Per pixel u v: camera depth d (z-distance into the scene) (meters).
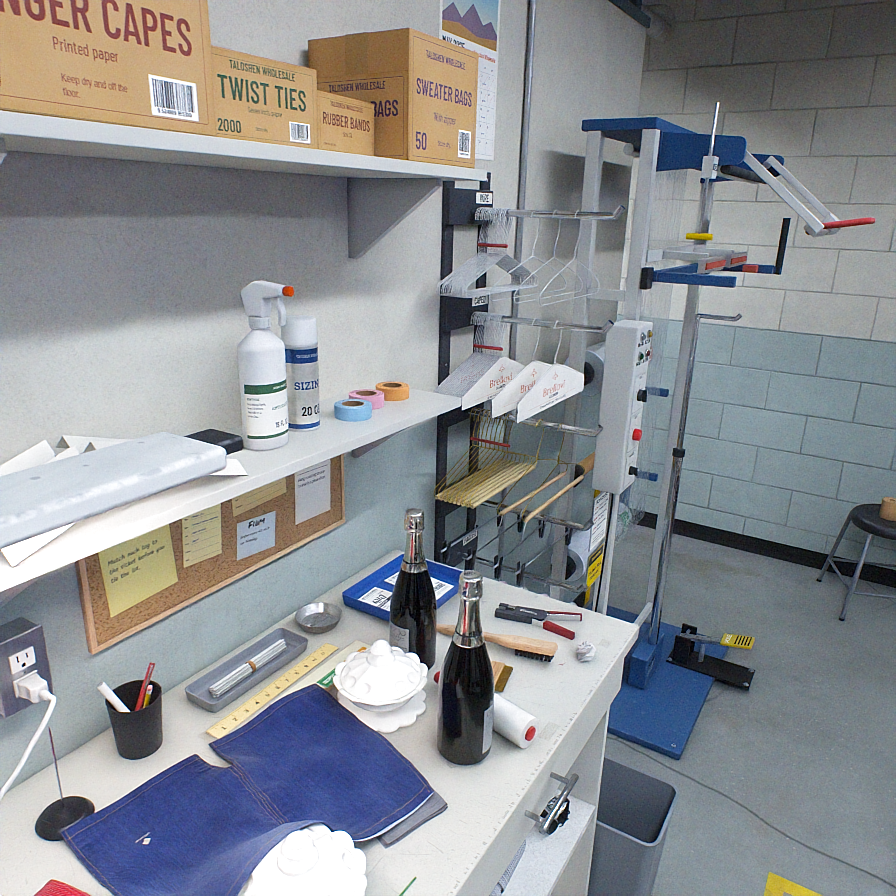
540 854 1.552
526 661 1.400
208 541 1.301
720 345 3.781
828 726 2.631
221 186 1.190
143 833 0.990
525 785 1.098
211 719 1.217
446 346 1.871
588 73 2.316
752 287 3.628
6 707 0.992
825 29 3.200
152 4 0.772
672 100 3.597
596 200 2.123
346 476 1.633
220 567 1.340
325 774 1.093
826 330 3.506
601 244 2.702
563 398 1.908
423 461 1.907
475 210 1.818
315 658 1.384
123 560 1.154
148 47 0.777
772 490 3.835
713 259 2.152
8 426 0.971
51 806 1.014
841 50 3.190
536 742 1.187
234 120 0.938
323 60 1.256
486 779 1.107
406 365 1.752
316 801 1.051
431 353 1.838
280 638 1.440
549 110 2.135
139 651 1.230
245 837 0.958
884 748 2.530
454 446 2.035
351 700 1.210
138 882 0.920
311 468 1.506
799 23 3.244
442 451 1.958
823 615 3.369
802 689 2.834
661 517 3.044
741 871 2.037
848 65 3.191
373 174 1.266
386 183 1.399
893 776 2.403
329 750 1.140
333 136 1.132
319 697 1.250
